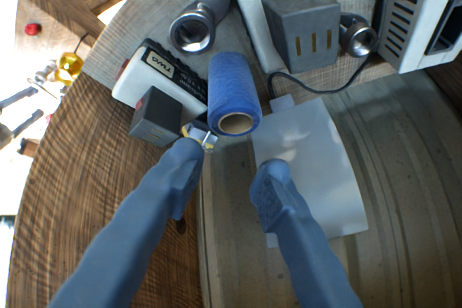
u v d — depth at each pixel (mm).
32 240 66
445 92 122
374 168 197
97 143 162
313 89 239
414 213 140
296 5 62
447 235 93
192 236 268
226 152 363
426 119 161
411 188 154
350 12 114
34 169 86
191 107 189
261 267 235
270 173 92
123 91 146
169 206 66
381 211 170
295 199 79
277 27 79
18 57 152
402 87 200
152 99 143
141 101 143
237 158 343
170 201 65
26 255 56
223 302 230
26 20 108
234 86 137
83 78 151
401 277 114
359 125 231
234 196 314
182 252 232
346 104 255
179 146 82
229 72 147
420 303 81
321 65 91
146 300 141
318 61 88
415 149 162
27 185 76
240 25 142
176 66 166
